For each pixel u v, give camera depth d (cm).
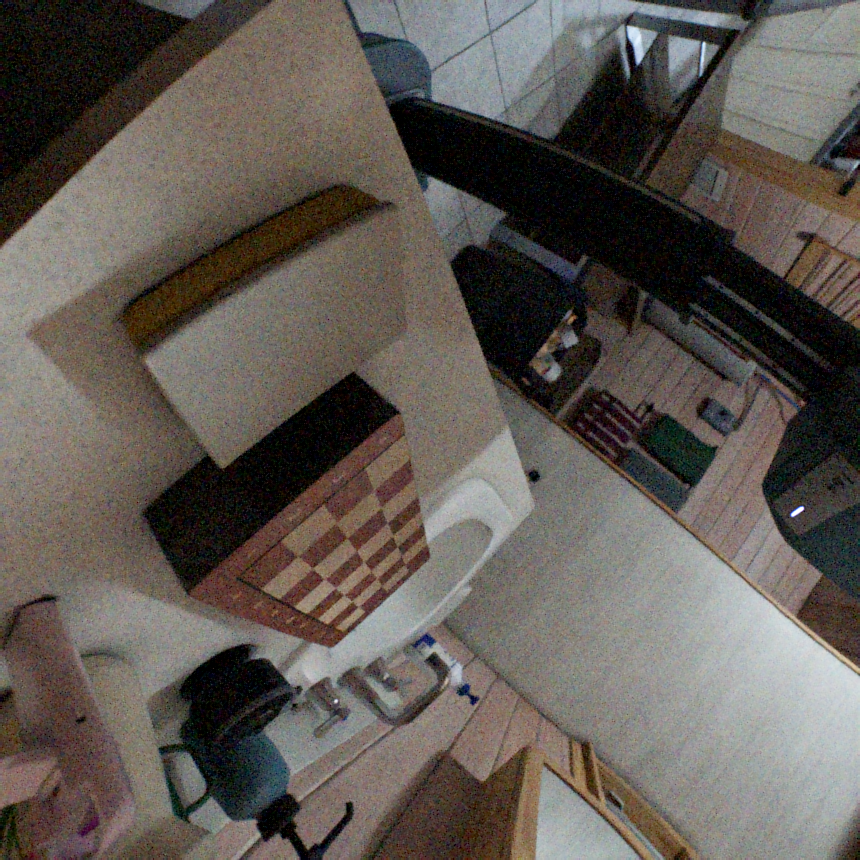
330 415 19.9
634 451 263.5
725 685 139.3
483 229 170.4
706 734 135.1
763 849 120.8
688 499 255.4
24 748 13.3
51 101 14.8
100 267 10.7
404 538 31.3
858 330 44.2
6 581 13.6
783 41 209.3
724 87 143.7
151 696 27.2
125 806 11.7
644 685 148.2
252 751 34.1
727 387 269.5
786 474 44.0
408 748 75.6
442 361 30.1
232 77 10.0
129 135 9.2
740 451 254.9
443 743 86.6
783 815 122.0
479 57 109.3
